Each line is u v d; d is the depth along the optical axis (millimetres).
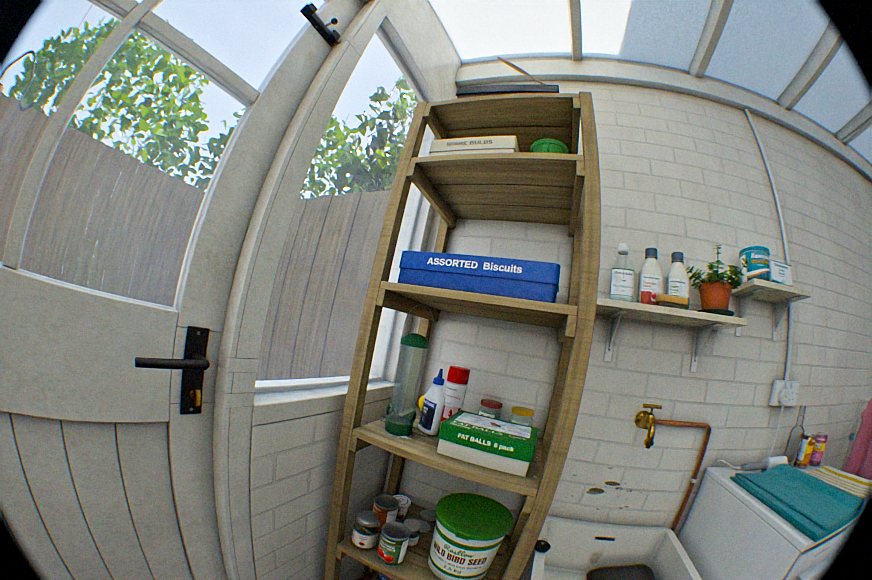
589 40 825
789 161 468
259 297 440
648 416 603
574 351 472
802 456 251
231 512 362
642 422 627
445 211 913
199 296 370
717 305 523
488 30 928
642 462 620
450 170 704
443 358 939
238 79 344
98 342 212
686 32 520
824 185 347
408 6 690
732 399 529
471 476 492
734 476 379
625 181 803
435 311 940
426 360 960
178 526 284
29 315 105
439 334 961
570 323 485
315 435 586
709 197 662
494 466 520
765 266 455
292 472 517
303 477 548
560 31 830
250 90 373
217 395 393
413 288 623
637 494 597
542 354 820
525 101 626
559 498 694
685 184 707
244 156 401
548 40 906
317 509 588
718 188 647
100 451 189
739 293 551
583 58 939
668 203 729
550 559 613
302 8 383
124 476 218
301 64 446
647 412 649
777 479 249
